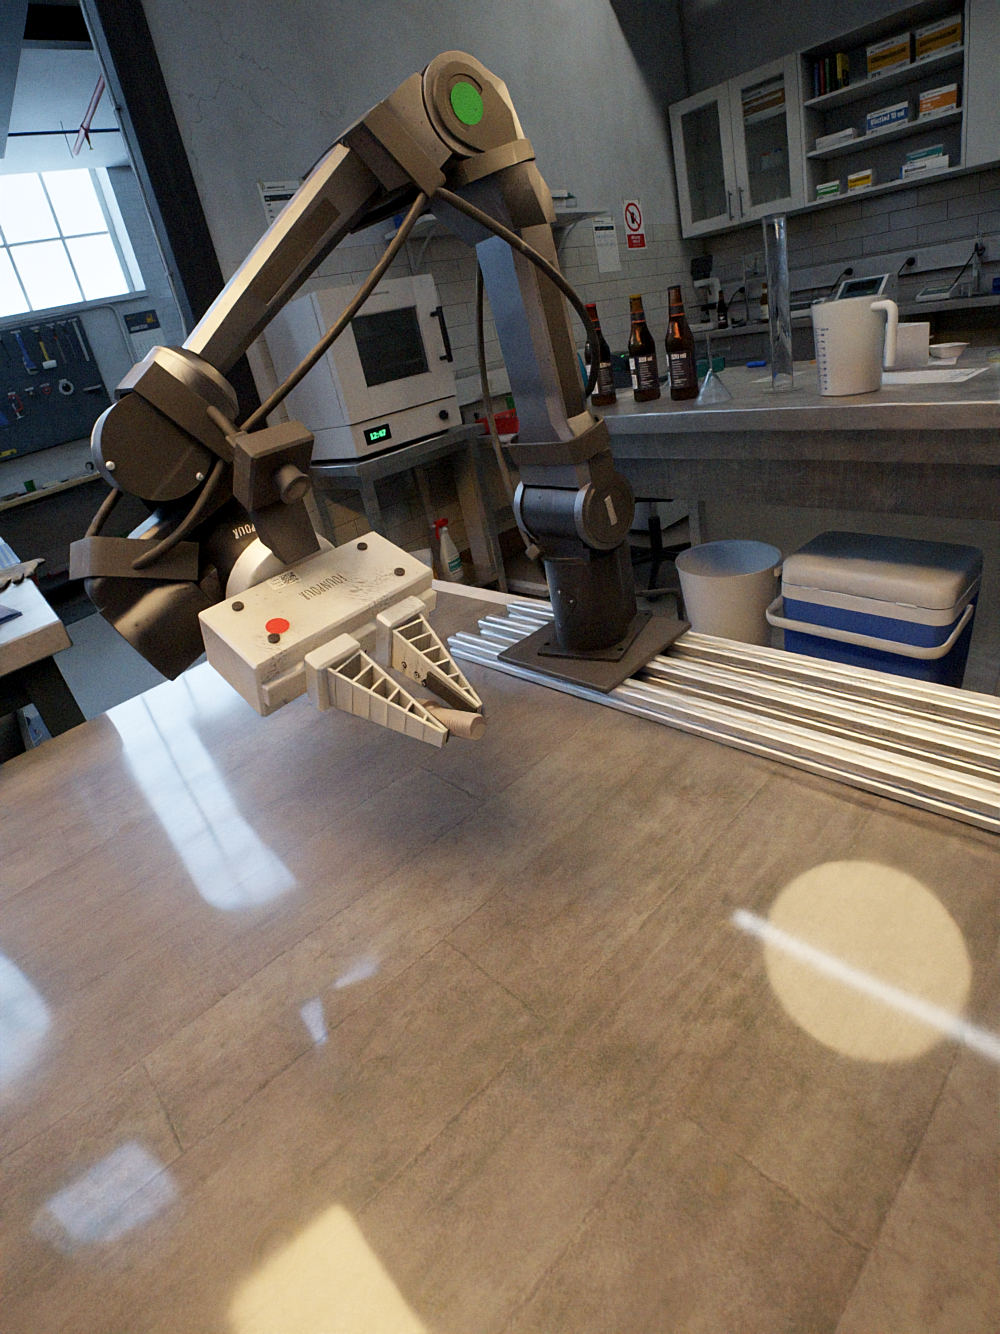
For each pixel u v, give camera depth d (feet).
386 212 1.241
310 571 1.103
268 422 8.050
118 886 1.444
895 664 4.176
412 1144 0.819
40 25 9.324
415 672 1.055
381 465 7.336
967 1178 0.637
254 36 6.782
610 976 0.997
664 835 1.250
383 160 1.101
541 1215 0.711
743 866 1.133
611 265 11.540
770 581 5.235
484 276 1.447
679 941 1.026
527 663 1.842
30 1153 0.884
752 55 10.871
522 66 9.299
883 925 0.954
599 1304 0.620
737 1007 0.898
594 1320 0.608
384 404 7.277
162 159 6.466
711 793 1.326
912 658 4.060
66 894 1.450
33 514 17.022
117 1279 0.716
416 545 10.003
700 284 12.421
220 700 2.270
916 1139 0.686
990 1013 0.790
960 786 1.083
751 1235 0.645
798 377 4.288
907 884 1.008
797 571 4.489
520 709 1.794
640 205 11.730
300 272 1.088
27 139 13.339
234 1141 0.861
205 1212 0.777
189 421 1.002
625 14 10.454
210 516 1.150
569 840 1.298
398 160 1.058
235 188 7.093
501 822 1.393
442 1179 0.771
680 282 13.018
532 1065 0.890
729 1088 0.797
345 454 7.411
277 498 1.027
